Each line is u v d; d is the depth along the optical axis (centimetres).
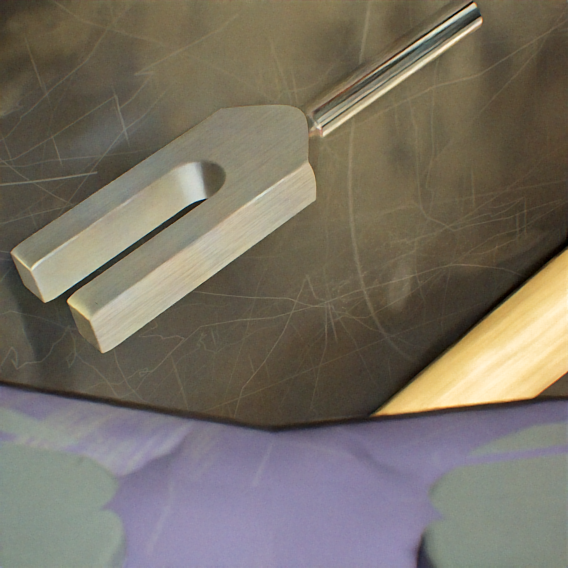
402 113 27.1
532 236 32.0
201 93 24.0
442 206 29.5
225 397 29.0
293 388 30.2
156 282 21.6
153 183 23.1
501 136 29.3
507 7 27.1
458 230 30.3
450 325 32.2
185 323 27.0
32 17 21.2
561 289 30.9
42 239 22.5
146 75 23.1
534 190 31.0
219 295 27.1
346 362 30.7
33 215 23.4
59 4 21.3
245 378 29.1
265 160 23.0
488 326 30.9
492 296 32.5
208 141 23.7
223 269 26.8
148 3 22.3
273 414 30.3
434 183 28.9
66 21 21.6
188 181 23.6
